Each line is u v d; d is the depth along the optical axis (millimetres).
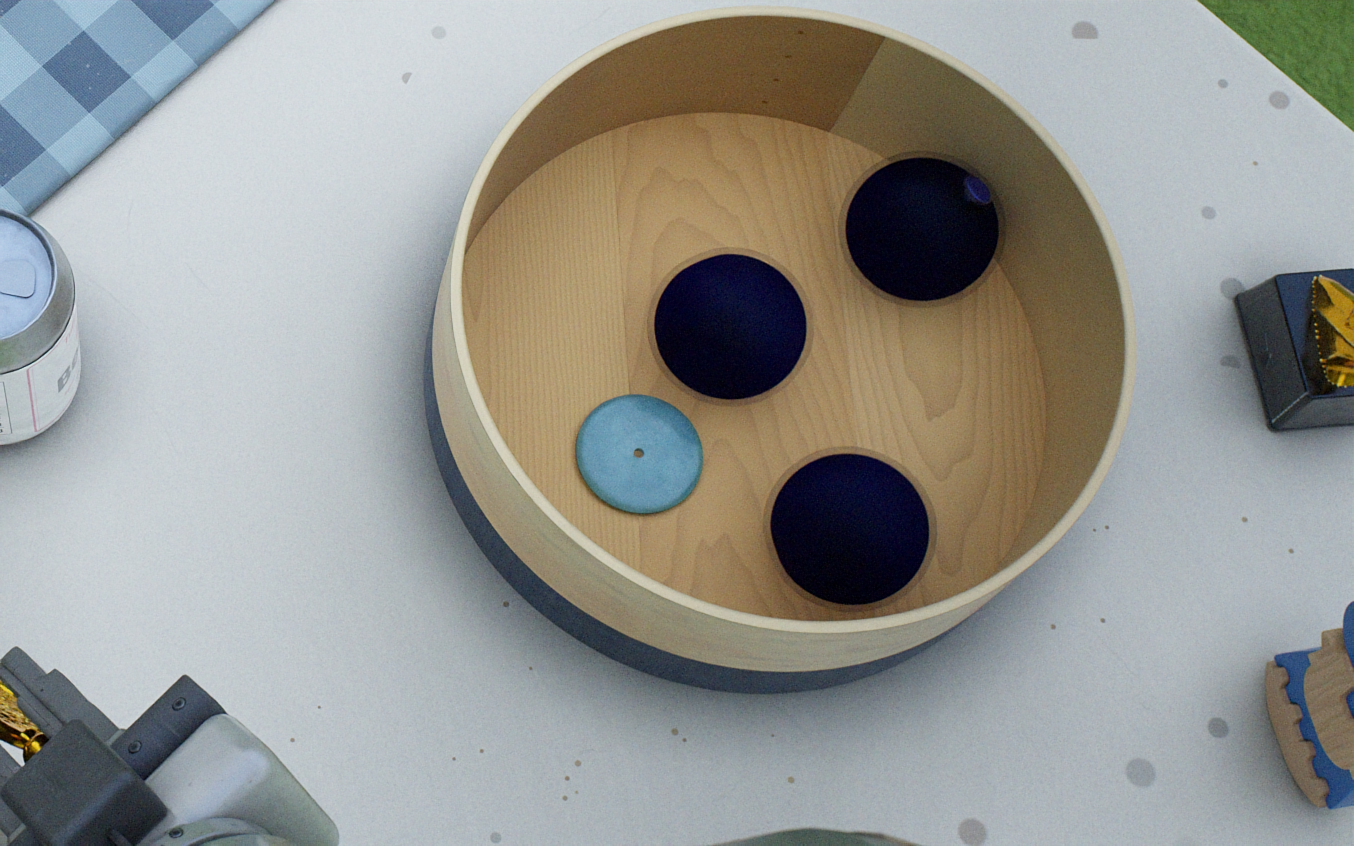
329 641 1035
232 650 1035
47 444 1070
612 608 975
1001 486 1040
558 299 1076
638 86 1068
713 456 1048
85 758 734
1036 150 1005
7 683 827
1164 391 1065
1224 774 1005
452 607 1039
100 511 1058
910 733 1014
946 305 1070
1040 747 1011
